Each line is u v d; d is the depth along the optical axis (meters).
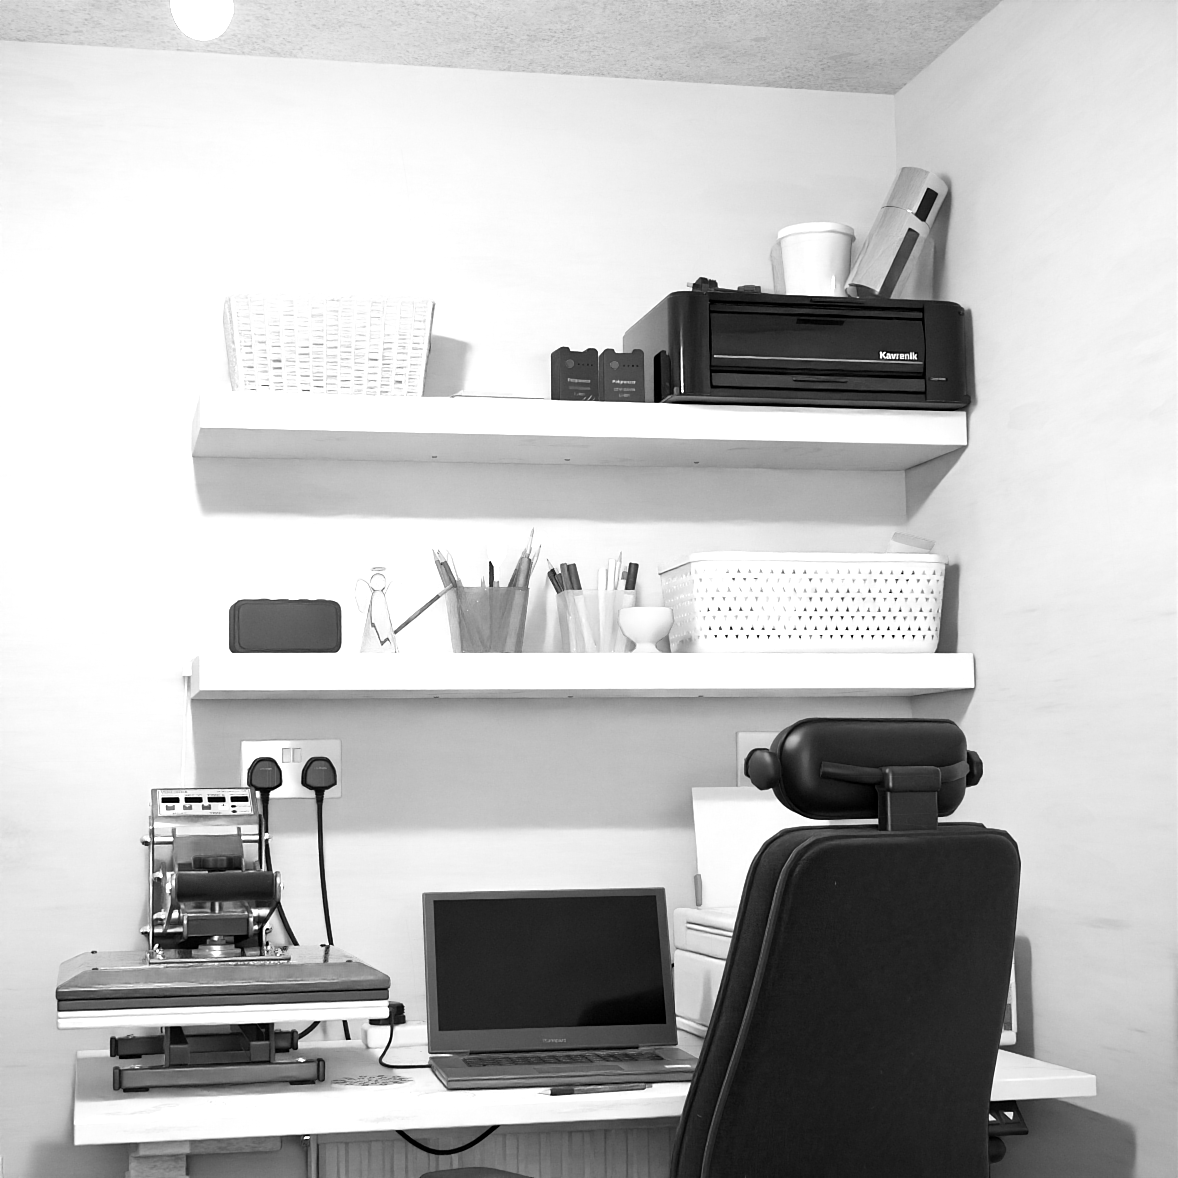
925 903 2.291
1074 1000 2.827
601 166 3.365
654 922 2.897
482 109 3.331
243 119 3.247
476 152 3.322
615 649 3.176
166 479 3.170
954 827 2.367
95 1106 2.485
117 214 3.191
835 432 3.131
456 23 3.135
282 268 3.238
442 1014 2.802
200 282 3.209
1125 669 2.695
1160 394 2.613
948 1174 2.390
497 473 3.281
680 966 3.166
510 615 3.100
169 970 2.541
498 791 3.235
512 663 2.994
